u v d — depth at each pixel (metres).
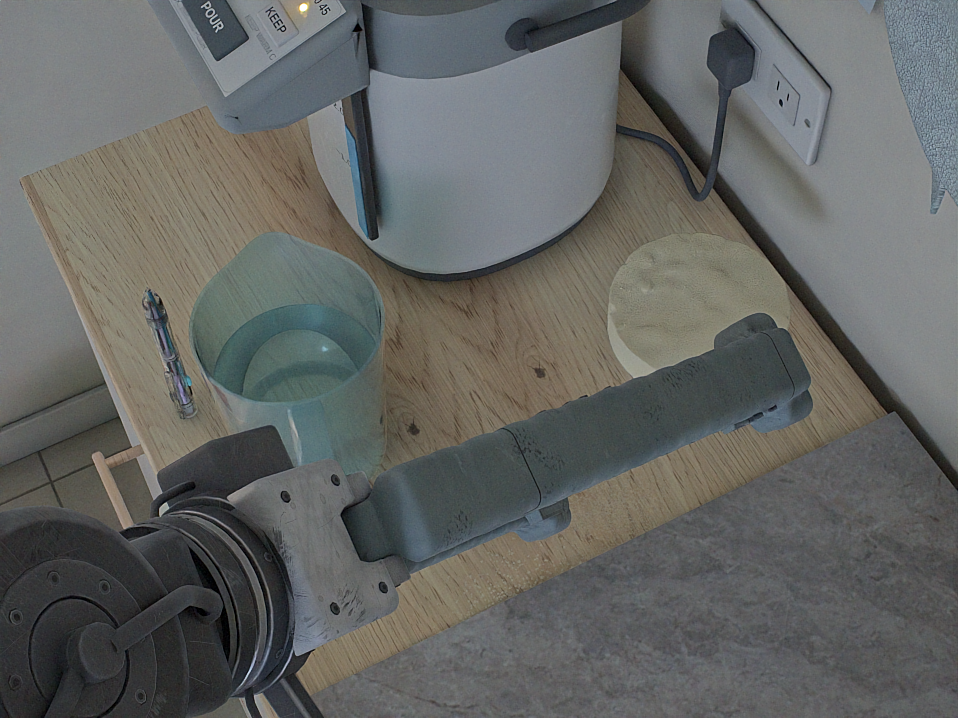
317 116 1.134
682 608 1.043
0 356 1.950
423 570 1.065
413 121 1.035
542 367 1.150
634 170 1.247
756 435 1.115
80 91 1.694
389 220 1.133
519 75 1.023
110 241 1.221
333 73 0.969
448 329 1.170
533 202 1.136
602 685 1.015
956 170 0.822
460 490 0.579
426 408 1.133
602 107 1.117
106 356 1.164
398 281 1.194
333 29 0.949
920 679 1.012
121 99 1.730
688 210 1.224
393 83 1.010
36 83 1.658
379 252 1.178
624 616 1.040
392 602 0.557
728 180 1.239
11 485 2.085
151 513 0.543
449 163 1.069
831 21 1.007
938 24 0.788
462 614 1.047
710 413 0.694
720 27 1.129
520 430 0.612
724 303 1.050
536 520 0.816
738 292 1.053
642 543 1.069
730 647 1.027
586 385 1.141
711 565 1.059
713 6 1.144
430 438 1.120
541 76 1.035
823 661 1.020
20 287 1.876
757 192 1.201
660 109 1.301
